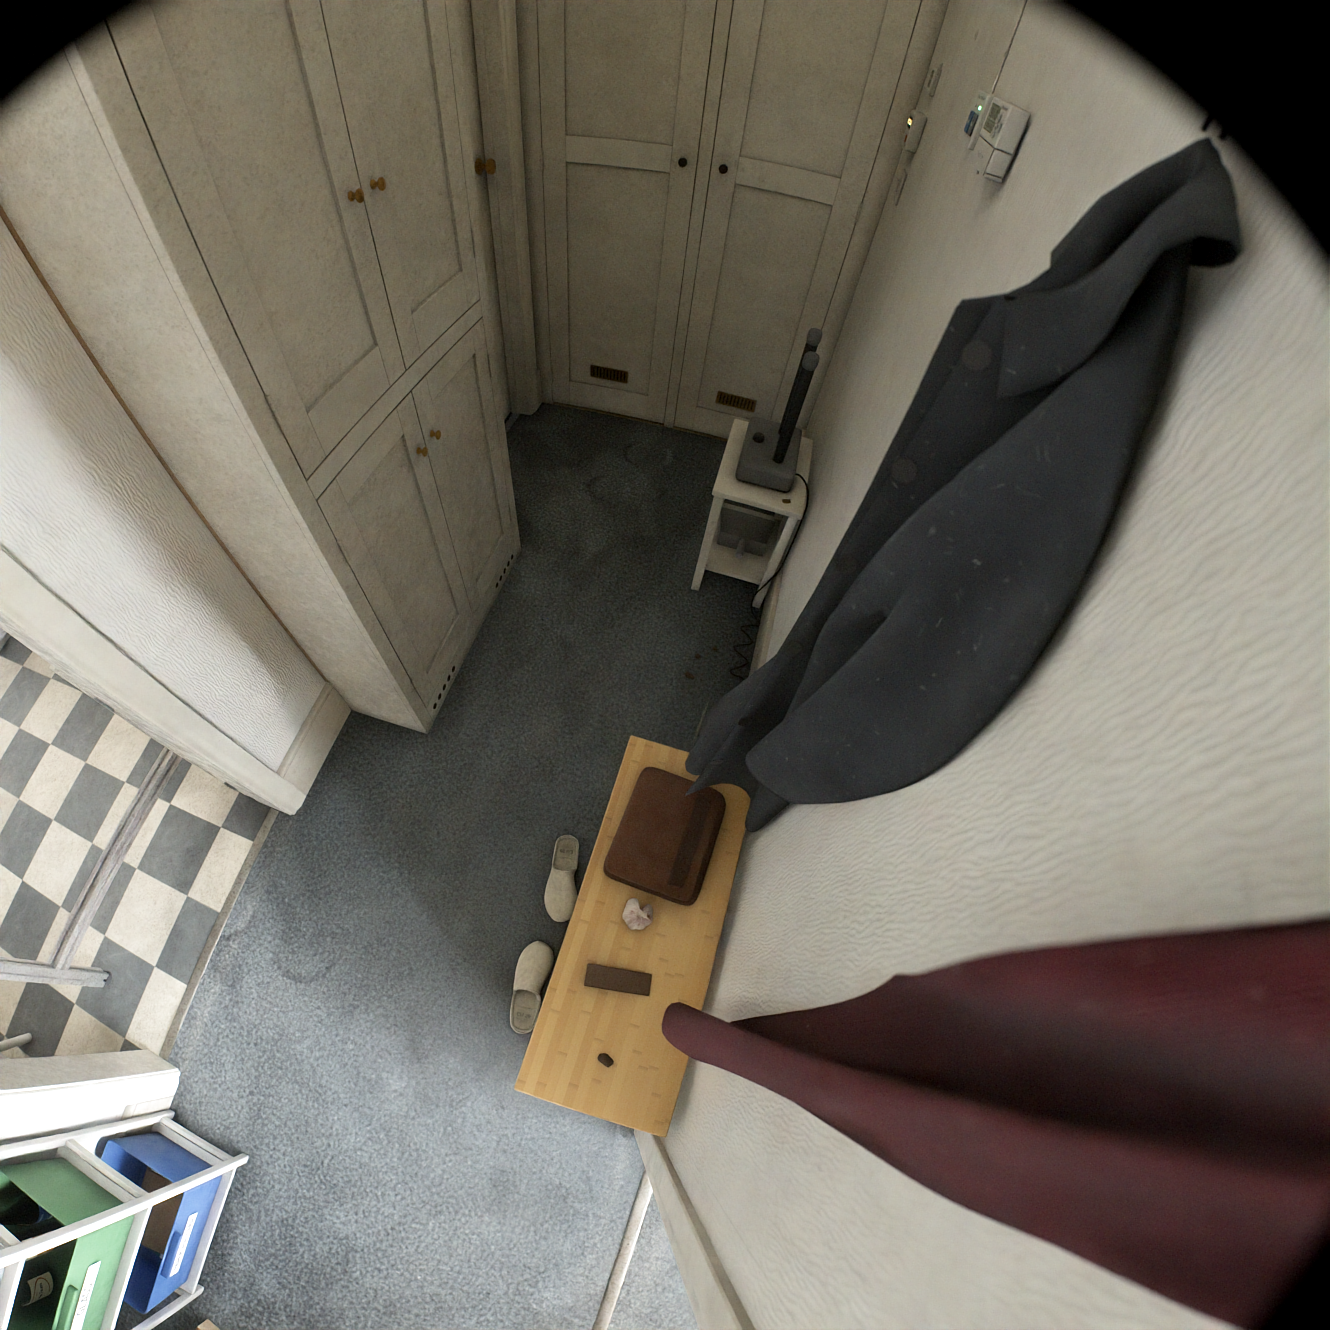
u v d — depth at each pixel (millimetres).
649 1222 1126
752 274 1598
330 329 733
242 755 1224
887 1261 262
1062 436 259
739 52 1000
